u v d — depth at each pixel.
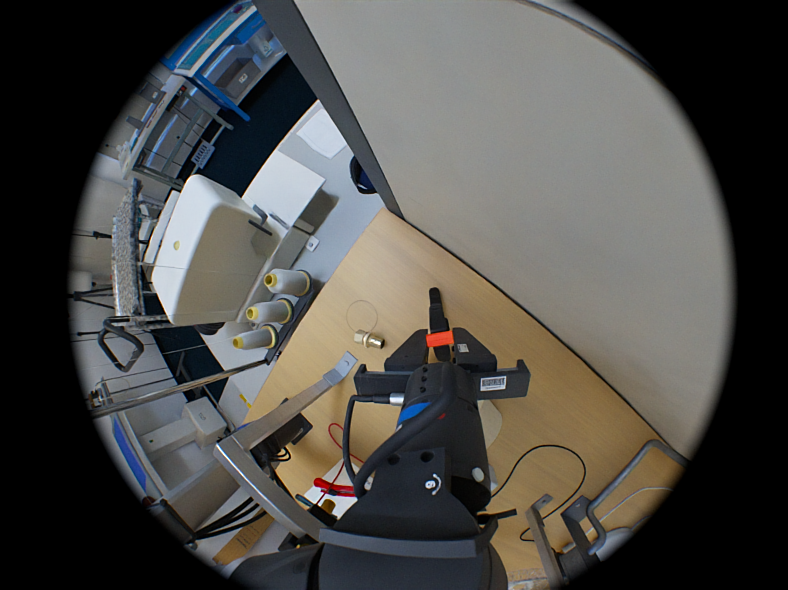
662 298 0.080
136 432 0.965
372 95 0.113
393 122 0.132
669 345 0.098
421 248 0.389
